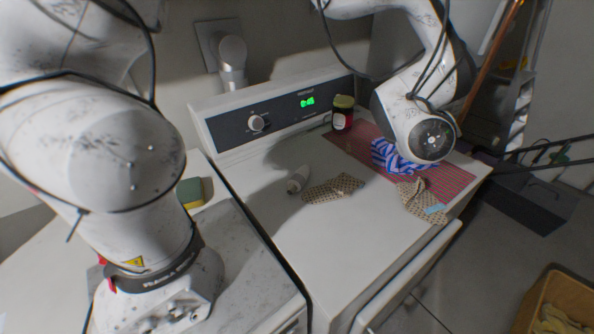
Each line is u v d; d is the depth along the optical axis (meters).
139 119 0.179
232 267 0.470
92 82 0.243
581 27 1.558
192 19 0.704
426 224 0.564
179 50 0.725
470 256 1.471
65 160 0.152
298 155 0.779
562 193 1.458
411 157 0.396
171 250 0.323
